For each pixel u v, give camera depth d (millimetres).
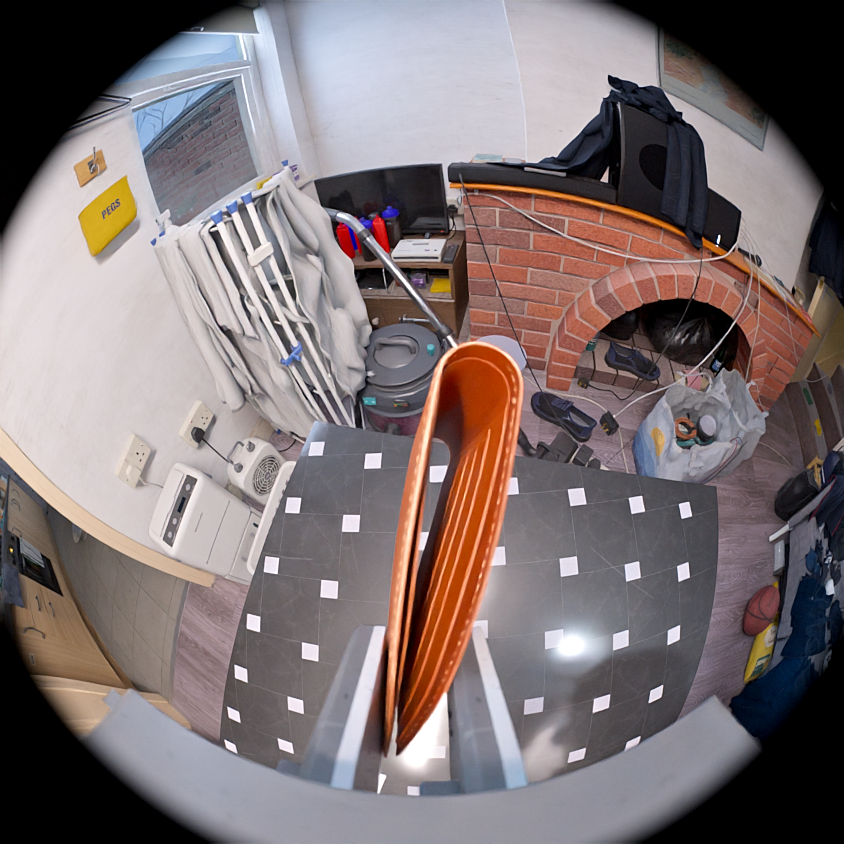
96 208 233
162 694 666
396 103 856
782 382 784
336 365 861
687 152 336
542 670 226
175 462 887
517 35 255
